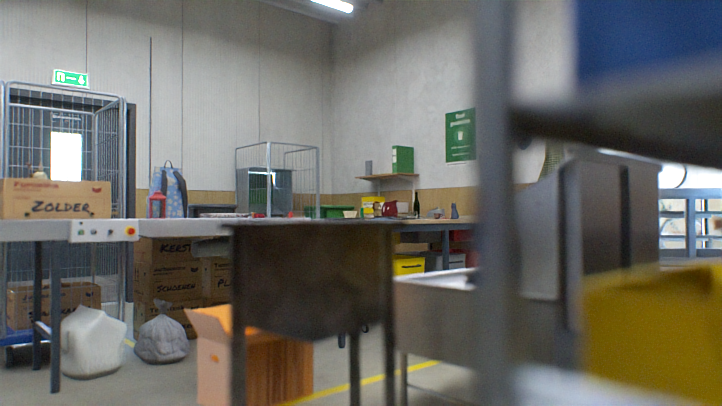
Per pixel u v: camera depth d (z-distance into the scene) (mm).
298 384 2588
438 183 5850
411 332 2255
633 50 649
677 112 714
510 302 667
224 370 2376
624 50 658
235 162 6315
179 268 3833
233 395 1484
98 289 3633
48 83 5099
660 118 730
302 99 7064
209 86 6193
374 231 1586
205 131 6147
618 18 664
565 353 1827
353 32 7023
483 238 651
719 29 577
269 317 1516
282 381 2518
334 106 7321
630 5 653
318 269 1548
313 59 7199
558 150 4703
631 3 652
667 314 609
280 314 1522
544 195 1839
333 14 7138
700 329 585
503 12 680
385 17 6547
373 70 6706
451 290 2099
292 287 1531
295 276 1534
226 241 3701
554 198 1812
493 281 639
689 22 600
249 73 6545
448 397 2160
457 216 4509
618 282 750
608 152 887
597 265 1885
